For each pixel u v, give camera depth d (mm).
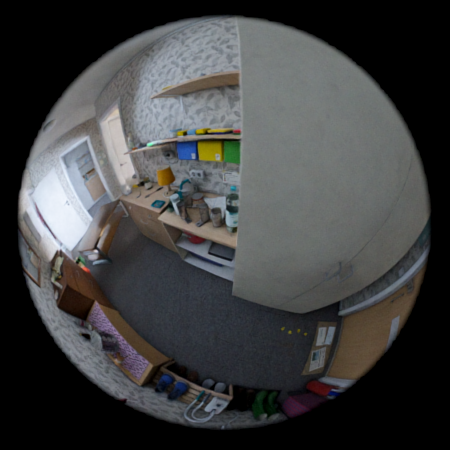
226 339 906
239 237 465
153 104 676
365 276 294
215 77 336
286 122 170
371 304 444
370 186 145
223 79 368
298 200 272
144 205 1075
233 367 668
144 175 1402
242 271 663
